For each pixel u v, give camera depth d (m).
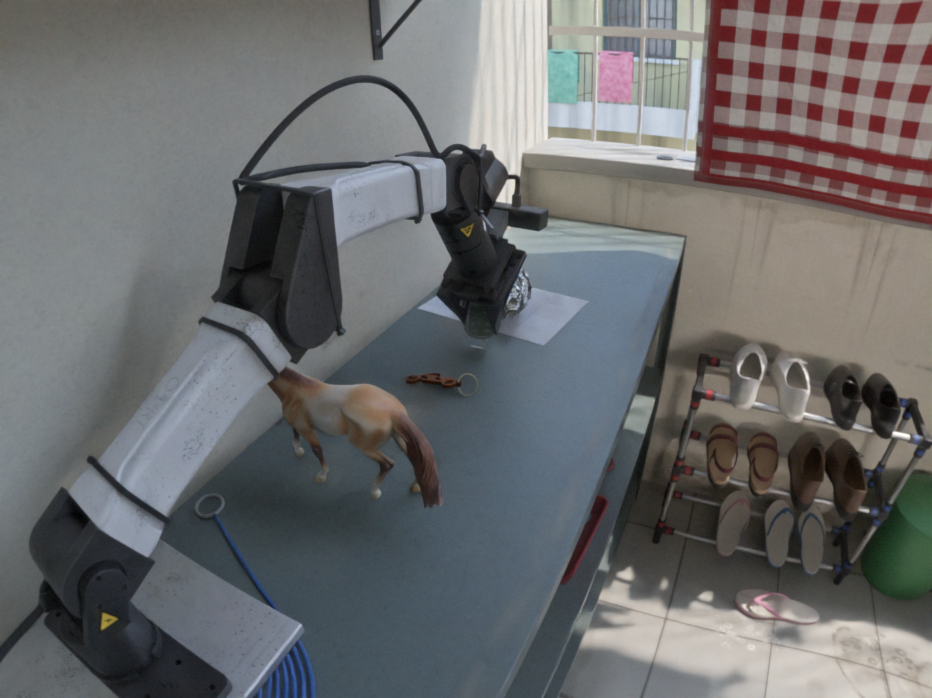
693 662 1.098
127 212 0.439
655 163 1.157
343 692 0.359
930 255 0.954
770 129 0.856
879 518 1.053
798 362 1.084
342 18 0.628
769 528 1.319
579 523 0.501
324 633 0.406
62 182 0.371
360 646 0.396
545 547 0.479
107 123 0.395
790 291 1.171
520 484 0.552
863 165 0.795
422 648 0.394
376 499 0.542
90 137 0.384
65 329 0.403
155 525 0.336
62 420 0.411
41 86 0.331
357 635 0.405
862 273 1.058
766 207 1.110
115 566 0.303
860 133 0.773
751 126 0.868
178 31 0.430
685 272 1.284
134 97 0.411
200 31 0.452
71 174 0.377
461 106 0.964
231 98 0.514
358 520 0.518
